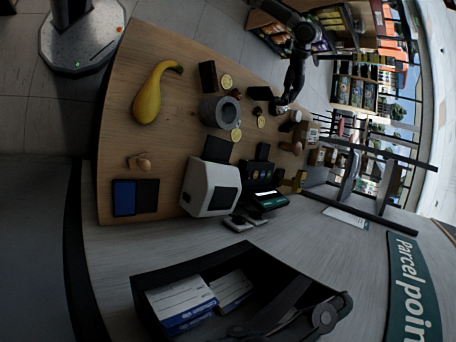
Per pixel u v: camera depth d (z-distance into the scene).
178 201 0.591
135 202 0.473
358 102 3.675
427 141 2.530
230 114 0.571
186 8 1.175
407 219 0.984
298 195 1.229
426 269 0.320
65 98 0.810
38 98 0.658
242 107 0.688
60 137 0.851
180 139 0.540
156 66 0.403
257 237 0.579
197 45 0.482
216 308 0.271
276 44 1.895
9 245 0.158
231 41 1.612
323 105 3.758
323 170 1.768
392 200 1.290
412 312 0.170
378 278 0.360
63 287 0.181
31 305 0.095
